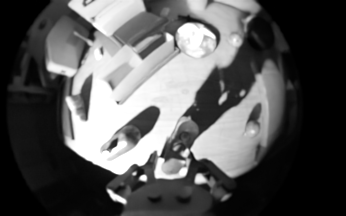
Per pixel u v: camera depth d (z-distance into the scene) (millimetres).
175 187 62
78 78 280
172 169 117
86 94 257
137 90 203
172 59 182
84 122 261
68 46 184
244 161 128
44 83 218
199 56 144
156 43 133
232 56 141
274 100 80
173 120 183
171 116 184
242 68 135
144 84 199
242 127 139
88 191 1432
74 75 294
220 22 137
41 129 681
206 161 88
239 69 138
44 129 757
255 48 98
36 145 470
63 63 187
